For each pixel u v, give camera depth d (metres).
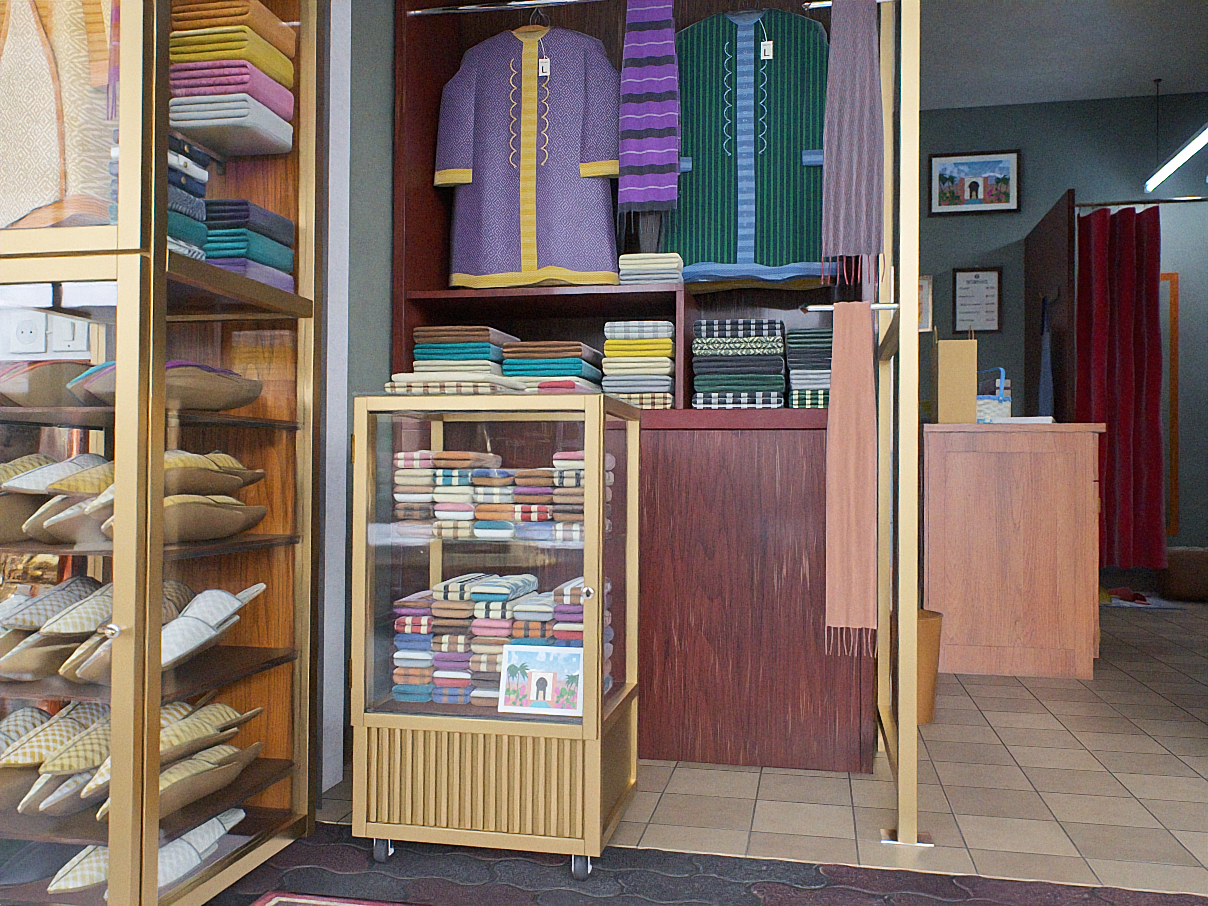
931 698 2.876
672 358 2.608
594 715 1.684
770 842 1.933
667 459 2.491
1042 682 3.473
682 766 2.433
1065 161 6.429
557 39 2.731
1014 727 2.842
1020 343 6.466
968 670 3.612
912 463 1.933
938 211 6.569
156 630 1.494
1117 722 2.912
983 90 6.270
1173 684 3.460
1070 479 3.557
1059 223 5.546
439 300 2.674
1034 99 6.414
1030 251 6.292
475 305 2.749
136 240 1.460
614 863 1.826
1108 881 1.762
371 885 1.721
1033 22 5.334
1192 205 6.279
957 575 3.627
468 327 2.651
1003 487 3.600
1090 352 5.380
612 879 1.753
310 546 1.948
